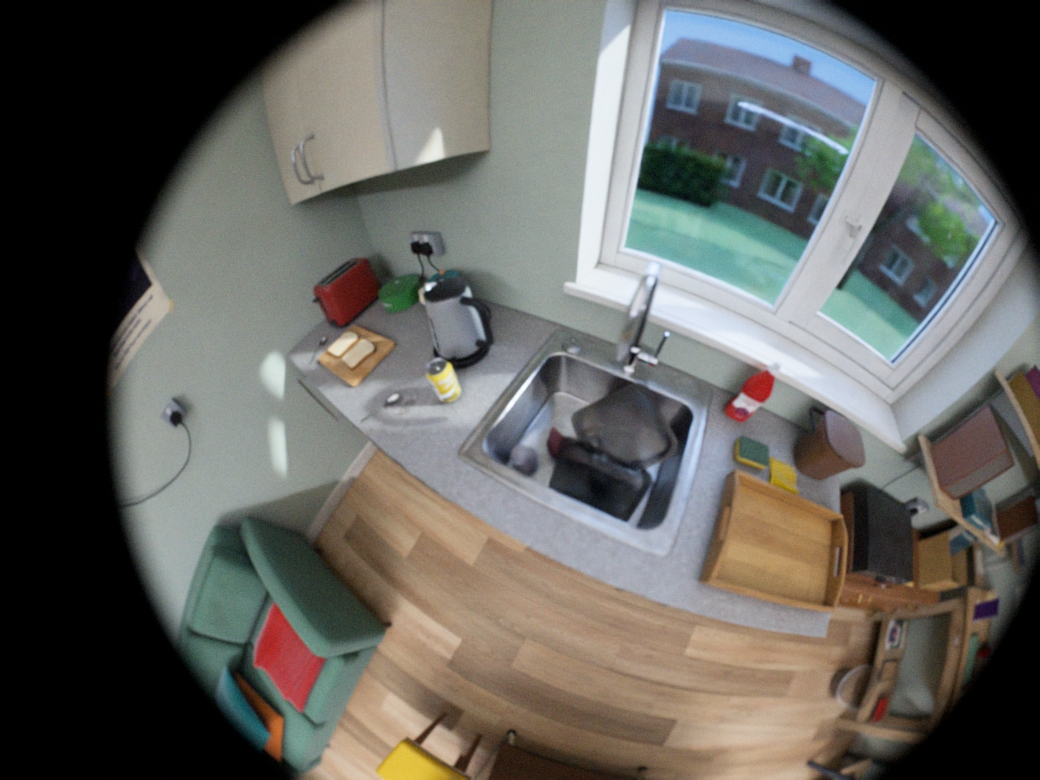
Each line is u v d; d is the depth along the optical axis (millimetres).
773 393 684
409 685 709
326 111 168
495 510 514
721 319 689
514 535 489
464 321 630
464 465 561
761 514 536
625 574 463
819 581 429
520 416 741
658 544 499
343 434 1158
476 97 314
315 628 434
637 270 772
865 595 594
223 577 292
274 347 638
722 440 657
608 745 639
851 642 831
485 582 1123
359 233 800
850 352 602
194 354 284
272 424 710
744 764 450
